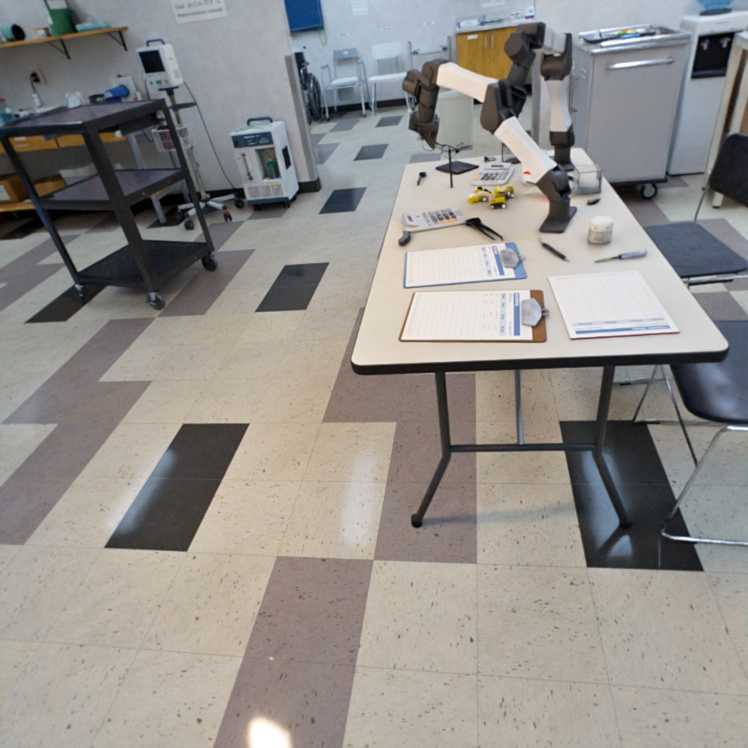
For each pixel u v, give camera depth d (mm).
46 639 1487
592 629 1324
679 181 3797
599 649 1283
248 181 4257
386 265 1493
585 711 1181
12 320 3268
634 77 3131
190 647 1415
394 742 1178
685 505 1585
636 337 1068
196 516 1789
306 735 1210
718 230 3072
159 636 1452
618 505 1492
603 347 1054
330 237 3729
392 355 1124
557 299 1220
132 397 2417
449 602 1430
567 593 1409
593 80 3166
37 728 1298
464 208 1789
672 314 1119
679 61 3056
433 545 1583
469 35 6521
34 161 4829
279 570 1578
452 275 1383
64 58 4269
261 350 2610
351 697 1265
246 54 4085
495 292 1281
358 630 1398
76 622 1518
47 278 3780
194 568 1620
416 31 7079
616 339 1071
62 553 1730
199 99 4326
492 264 1407
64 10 3987
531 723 1175
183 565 1633
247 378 2427
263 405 2247
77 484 1989
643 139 3322
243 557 1631
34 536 1805
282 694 1290
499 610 1394
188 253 3290
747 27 3507
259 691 1302
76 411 2381
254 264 3505
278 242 3778
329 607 1461
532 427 1939
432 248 1550
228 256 3681
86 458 2106
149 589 1578
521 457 1826
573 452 1815
